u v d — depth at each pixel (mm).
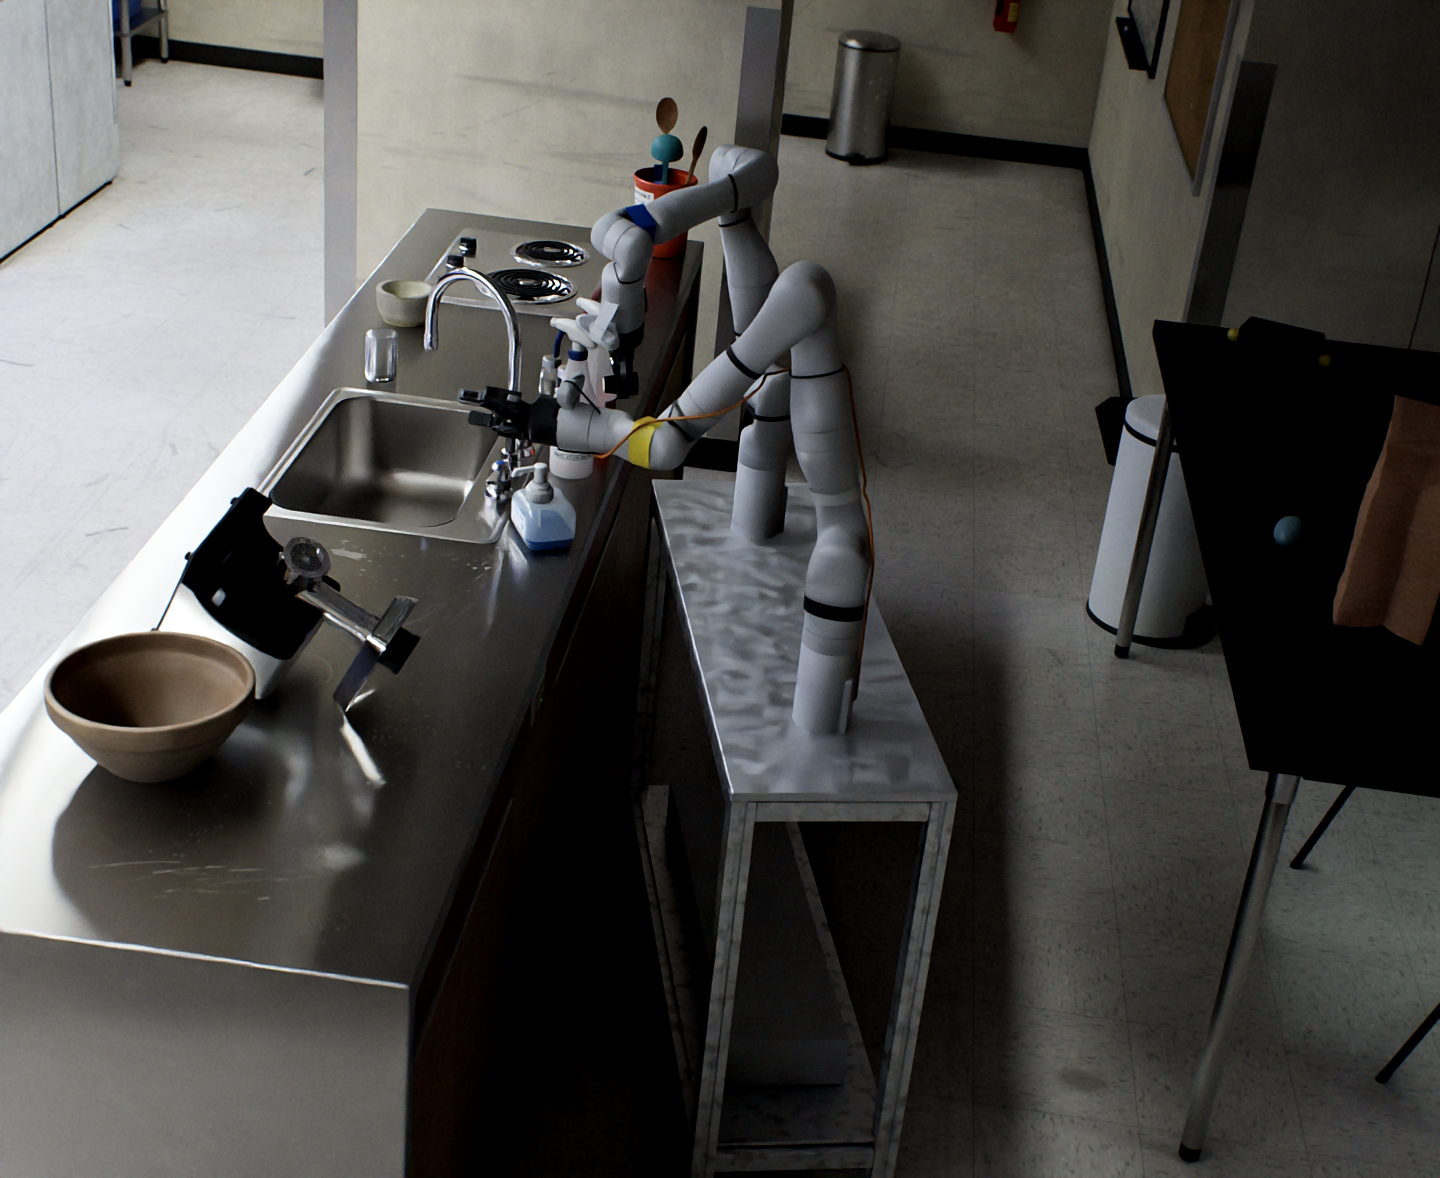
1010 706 5131
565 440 3148
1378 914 4469
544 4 5697
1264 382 4749
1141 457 5312
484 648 3297
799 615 3614
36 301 7003
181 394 6412
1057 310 7872
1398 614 3631
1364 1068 4001
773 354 3005
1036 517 6158
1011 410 6911
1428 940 4400
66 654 2916
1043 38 9479
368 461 4219
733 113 5770
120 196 8087
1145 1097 3866
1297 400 4663
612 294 3410
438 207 5996
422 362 4365
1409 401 3688
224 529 2978
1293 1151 3772
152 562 3458
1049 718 5095
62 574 5308
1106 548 5497
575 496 3838
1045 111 9626
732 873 3157
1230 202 5720
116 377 6485
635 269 3350
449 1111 3110
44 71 7440
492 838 3233
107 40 7981
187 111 9242
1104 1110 3823
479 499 3786
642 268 3366
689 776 4713
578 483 3891
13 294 7042
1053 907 4382
